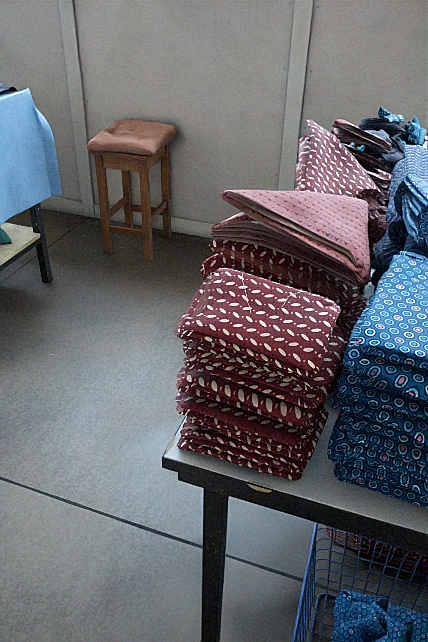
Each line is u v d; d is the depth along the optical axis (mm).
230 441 601
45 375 2091
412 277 587
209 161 2860
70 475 1702
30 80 2953
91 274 2733
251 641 1302
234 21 2450
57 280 2677
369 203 812
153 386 2055
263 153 2738
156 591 1400
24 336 2293
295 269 632
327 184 779
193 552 1495
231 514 1600
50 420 1895
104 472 1715
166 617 1345
